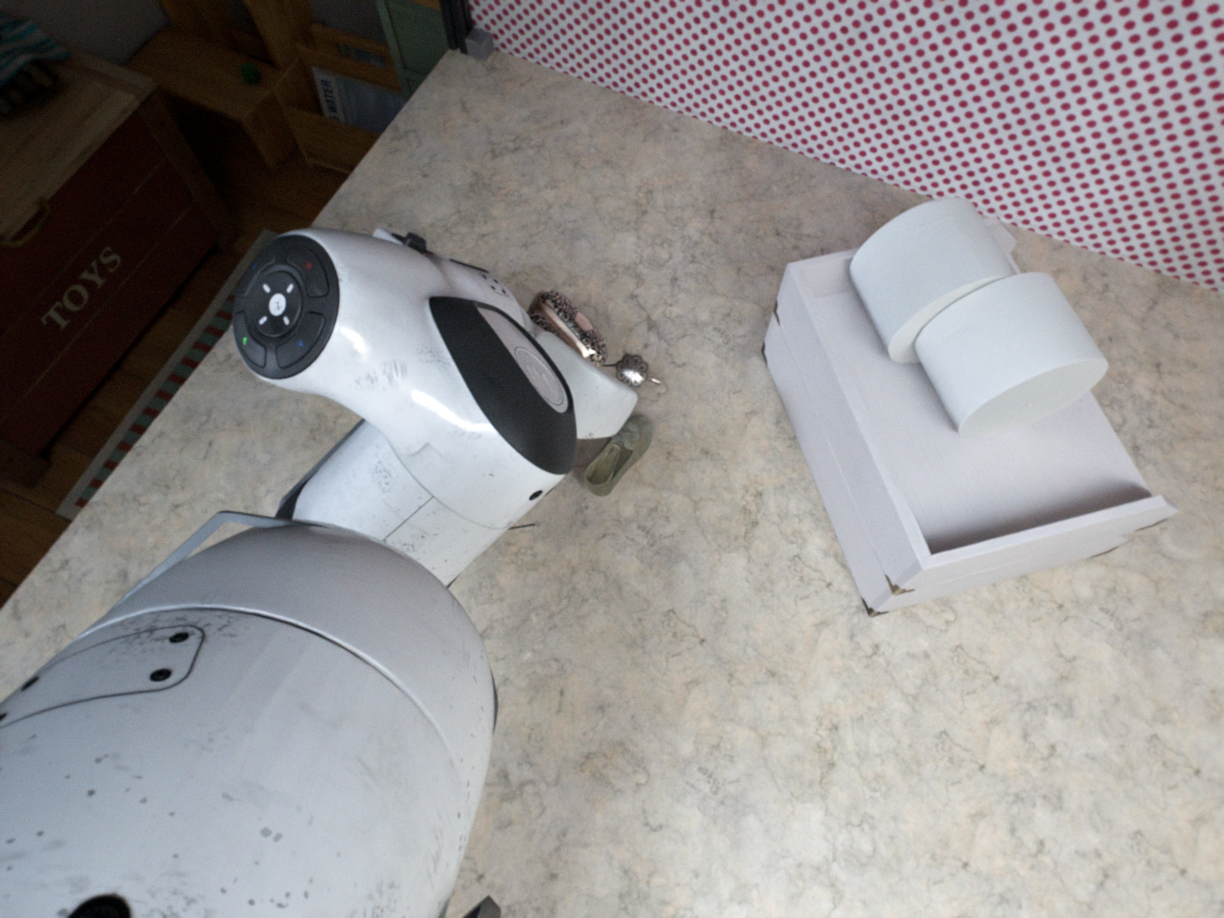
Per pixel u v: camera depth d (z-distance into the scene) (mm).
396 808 167
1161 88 842
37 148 1663
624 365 682
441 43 1488
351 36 1956
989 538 773
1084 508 786
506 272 1024
